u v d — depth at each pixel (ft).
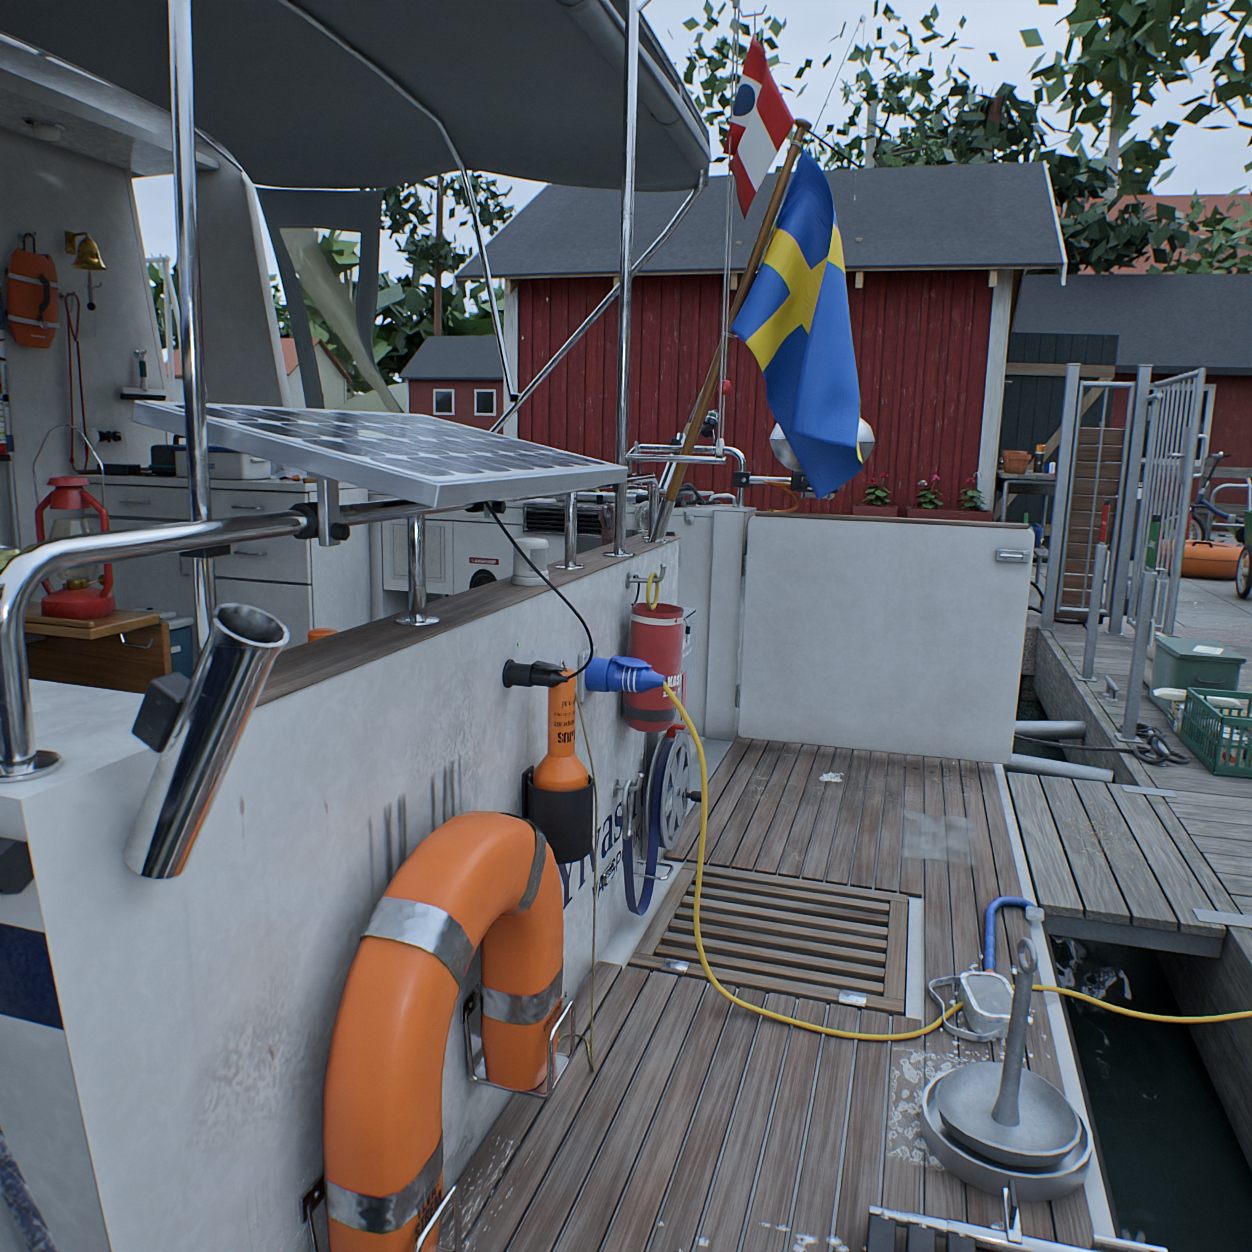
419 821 3.775
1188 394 14.353
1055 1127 4.594
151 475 11.200
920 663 10.034
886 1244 3.874
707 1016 5.675
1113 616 17.627
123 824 2.298
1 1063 2.254
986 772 10.037
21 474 10.885
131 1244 2.402
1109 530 18.018
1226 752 9.996
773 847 8.078
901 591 9.955
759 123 5.257
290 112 10.234
